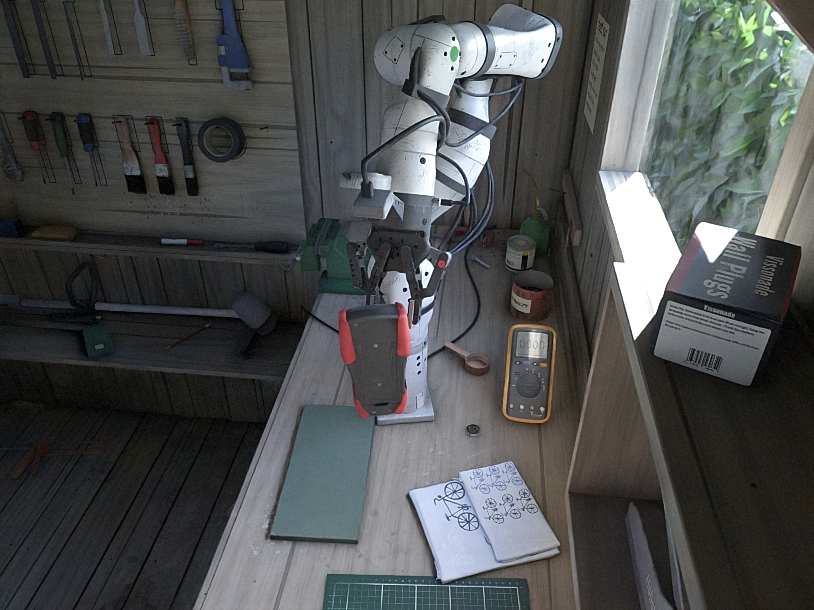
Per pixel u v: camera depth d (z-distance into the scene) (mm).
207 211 2006
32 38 1770
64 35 1756
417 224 826
